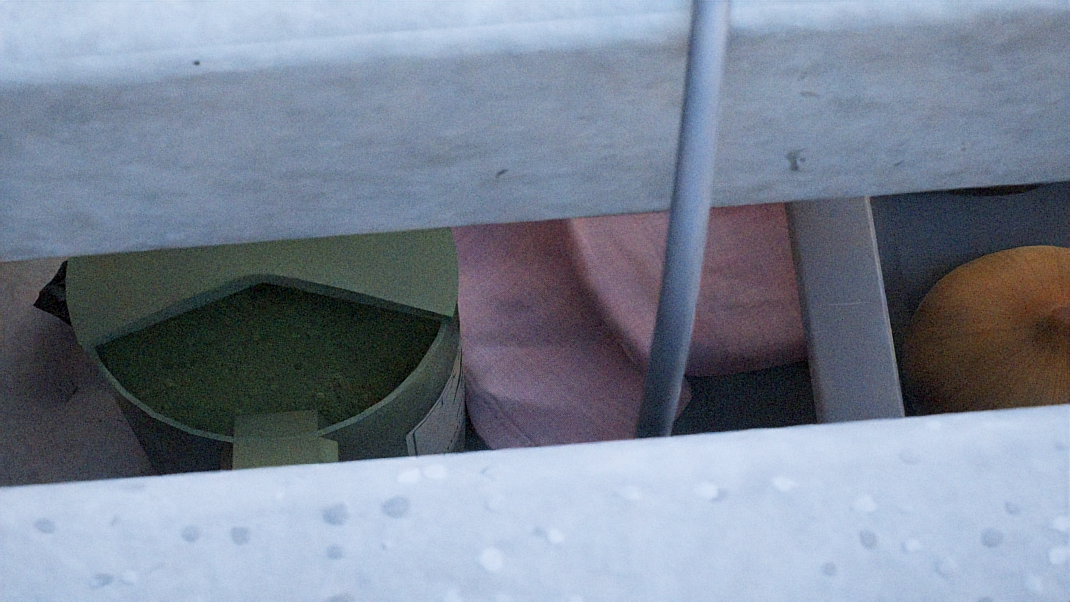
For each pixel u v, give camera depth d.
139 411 0.652
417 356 0.676
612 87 0.258
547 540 0.225
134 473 0.794
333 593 0.224
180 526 0.226
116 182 0.271
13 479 0.793
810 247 0.672
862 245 0.672
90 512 0.226
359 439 0.661
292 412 0.654
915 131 0.276
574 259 0.781
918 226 0.819
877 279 0.669
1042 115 0.275
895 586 0.224
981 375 0.750
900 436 0.230
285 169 0.272
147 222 0.284
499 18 0.244
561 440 0.786
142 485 0.229
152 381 0.673
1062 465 0.228
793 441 0.230
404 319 0.679
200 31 0.243
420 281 0.650
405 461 0.230
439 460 0.230
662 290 0.244
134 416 0.666
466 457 0.230
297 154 0.268
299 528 0.226
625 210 0.293
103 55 0.243
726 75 0.257
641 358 0.761
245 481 0.229
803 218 0.674
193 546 0.225
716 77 0.240
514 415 0.786
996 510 0.226
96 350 0.665
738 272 0.807
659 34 0.247
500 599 0.224
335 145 0.266
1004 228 0.819
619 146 0.274
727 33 0.241
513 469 0.228
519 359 0.795
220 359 0.675
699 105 0.239
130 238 0.288
